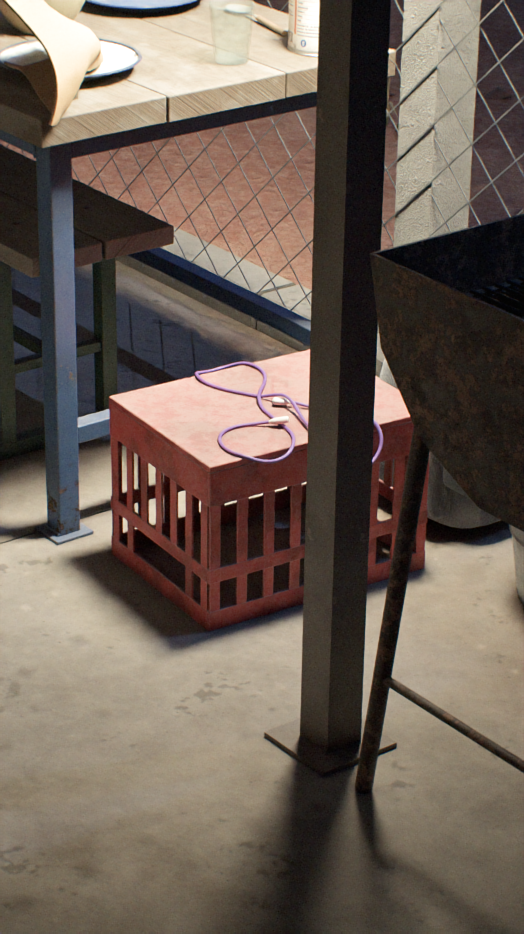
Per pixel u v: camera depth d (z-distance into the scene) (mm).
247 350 4523
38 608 3587
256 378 3696
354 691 3199
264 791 3140
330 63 2797
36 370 4421
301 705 3232
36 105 3495
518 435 2625
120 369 4431
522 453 2628
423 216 4033
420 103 3958
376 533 3634
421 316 2705
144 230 3885
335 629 3128
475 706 3344
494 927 2875
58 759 3204
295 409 3561
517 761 2853
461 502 3767
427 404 2741
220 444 3461
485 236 2849
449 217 4050
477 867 2989
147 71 3668
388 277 2735
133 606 3597
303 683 3213
